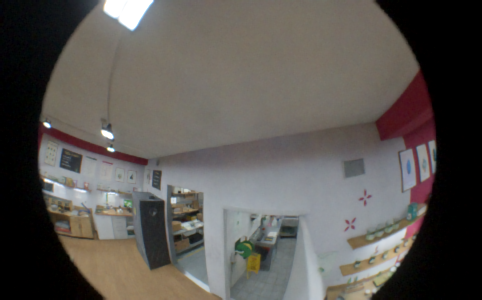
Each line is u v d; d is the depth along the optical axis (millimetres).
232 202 1224
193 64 375
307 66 348
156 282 688
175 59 331
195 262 1730
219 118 837
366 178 558
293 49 288
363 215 465
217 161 1496
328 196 746
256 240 1941
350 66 251
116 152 2098
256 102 646
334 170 779
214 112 756
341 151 777
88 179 1183
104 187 1622
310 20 153
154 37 204
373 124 583
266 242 1817
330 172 797
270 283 1075
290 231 3038
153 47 243
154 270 984
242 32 250
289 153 1061
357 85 327
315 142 945
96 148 1468
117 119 671
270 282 1104
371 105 406
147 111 660
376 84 238
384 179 410
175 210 3567
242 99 624
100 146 1599
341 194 678
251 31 245
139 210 1411
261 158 1201
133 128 899
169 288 679
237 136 1191
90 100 311
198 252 2207
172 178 1983
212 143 1427
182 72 407
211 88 531
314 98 541
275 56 337
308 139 990
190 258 1850
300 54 301
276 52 318
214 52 330
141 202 1478
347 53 203
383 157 463
